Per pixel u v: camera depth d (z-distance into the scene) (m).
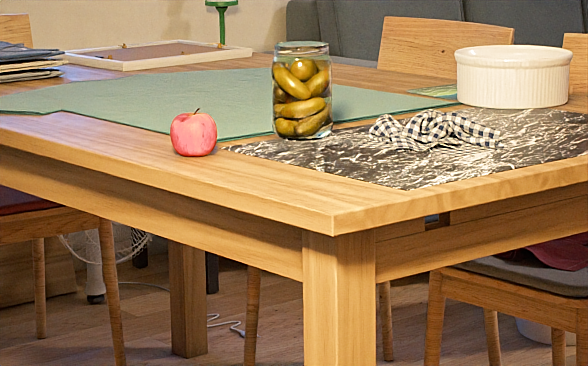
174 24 4.354
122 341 3.286
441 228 1.828
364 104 2.418
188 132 1.982
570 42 2.846
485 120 2.262
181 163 1.963
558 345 2.942
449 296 2.646
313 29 4.480
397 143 2.024
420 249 1.810
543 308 2.477
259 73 2.826
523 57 2.519
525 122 2.237
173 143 2.003
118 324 3.273
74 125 2.284
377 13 4.483
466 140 2.044
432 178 1.834
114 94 2.578
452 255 1.849
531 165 1.907
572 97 2.483
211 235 1.924
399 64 3.237
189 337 3.445
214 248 1.923
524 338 3.565
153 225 2.035
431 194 1.751
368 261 1.742
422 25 3.196
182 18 4.369
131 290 4.038
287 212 1.719
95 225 3.221
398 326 3.674
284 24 4.622
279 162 1.959
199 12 4.405
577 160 1.938
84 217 3.201
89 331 3.678
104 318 3.784
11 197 3.127
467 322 3.698
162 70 2.929
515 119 2.266
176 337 3.471
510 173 1.861
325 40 4.457
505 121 2.249
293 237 1.783
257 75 2.797
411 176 1.849
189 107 2.417
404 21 3.230
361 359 1.760
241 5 4.502
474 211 1.862
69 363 3.436
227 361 3.429
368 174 1.866
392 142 2.059
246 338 3.145
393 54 3.248
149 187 2.029
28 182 2.313
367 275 1.744
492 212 1.884
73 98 2.537
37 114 2.386
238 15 4.501
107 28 4.208
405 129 2.058
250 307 3.126
